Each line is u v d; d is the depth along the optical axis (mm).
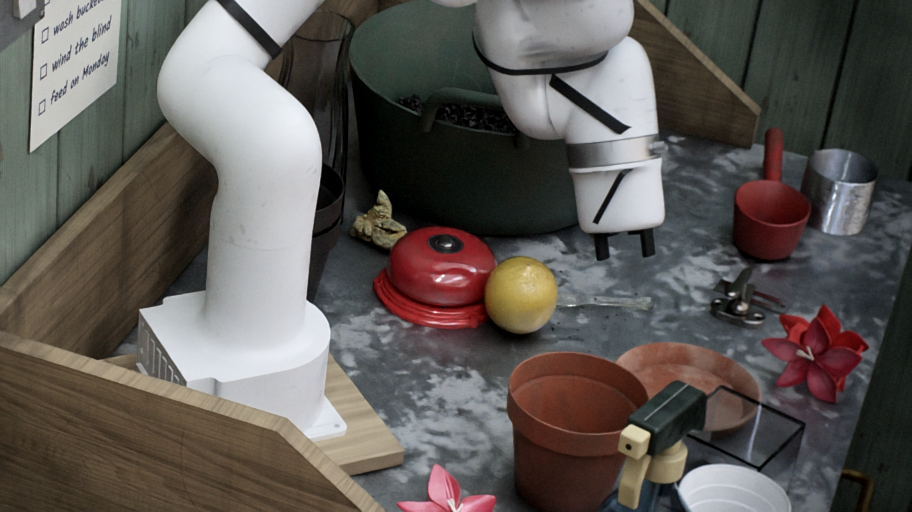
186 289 1908
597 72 1742
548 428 1609
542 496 1659
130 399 1510
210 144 1605
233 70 1623
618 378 1686
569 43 1690
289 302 1650
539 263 1856
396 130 1986
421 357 1841
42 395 1542
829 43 2726
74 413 1538
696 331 1904
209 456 1506
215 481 1515
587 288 1953
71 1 1595
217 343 1670
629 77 1739
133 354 1787
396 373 1818
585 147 1755
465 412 1776
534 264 1849
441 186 1991
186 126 1633
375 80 2144
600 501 1666
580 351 1865
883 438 2964
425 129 1940
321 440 1703
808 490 1716
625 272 1981
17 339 1544
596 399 1699
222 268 1637
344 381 1774
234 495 1514
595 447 1608
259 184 1581
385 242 1976
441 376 1819
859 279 1998
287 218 1603
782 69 2768
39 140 1607
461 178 1976
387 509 1660
